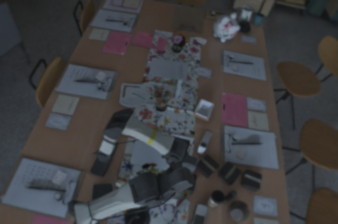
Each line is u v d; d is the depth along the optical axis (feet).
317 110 8.619
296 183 6.898
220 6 11.850
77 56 5.449
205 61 5.780
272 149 4.569
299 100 8.801
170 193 2.231
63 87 4.889
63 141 4.240
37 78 8.110
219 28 5.974
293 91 6.714
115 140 3.296
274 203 3.982
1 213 3.447
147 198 2.024
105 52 5.602
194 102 5.034
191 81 5.358
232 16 5.936
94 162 4.051
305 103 8.750
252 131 4.759
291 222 6.234
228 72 5.626
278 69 7.181
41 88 4.886
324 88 9.332
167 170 2.606
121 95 4.935
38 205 3.565
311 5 12.264
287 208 3.955
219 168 4.263
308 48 10.726
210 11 7.008
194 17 6.756
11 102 7.456
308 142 5.776
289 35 11.126
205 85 5.342
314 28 11.776
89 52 5.559
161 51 5.810
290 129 7.997
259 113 5.056
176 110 4.875
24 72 8.201
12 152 6.536
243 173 4.251
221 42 6.261
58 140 4.240
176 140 3.052
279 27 11.409
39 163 3.942
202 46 6.083
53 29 9.622
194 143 4.499
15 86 7.824
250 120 4.928
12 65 8.327
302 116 8.378
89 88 4.943
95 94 4.873
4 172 6.195
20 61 8.471
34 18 9.921
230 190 4.051
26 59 8.297
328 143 5.817
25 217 3.461
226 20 5.819
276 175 4.288
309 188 6.844
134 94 4.984
